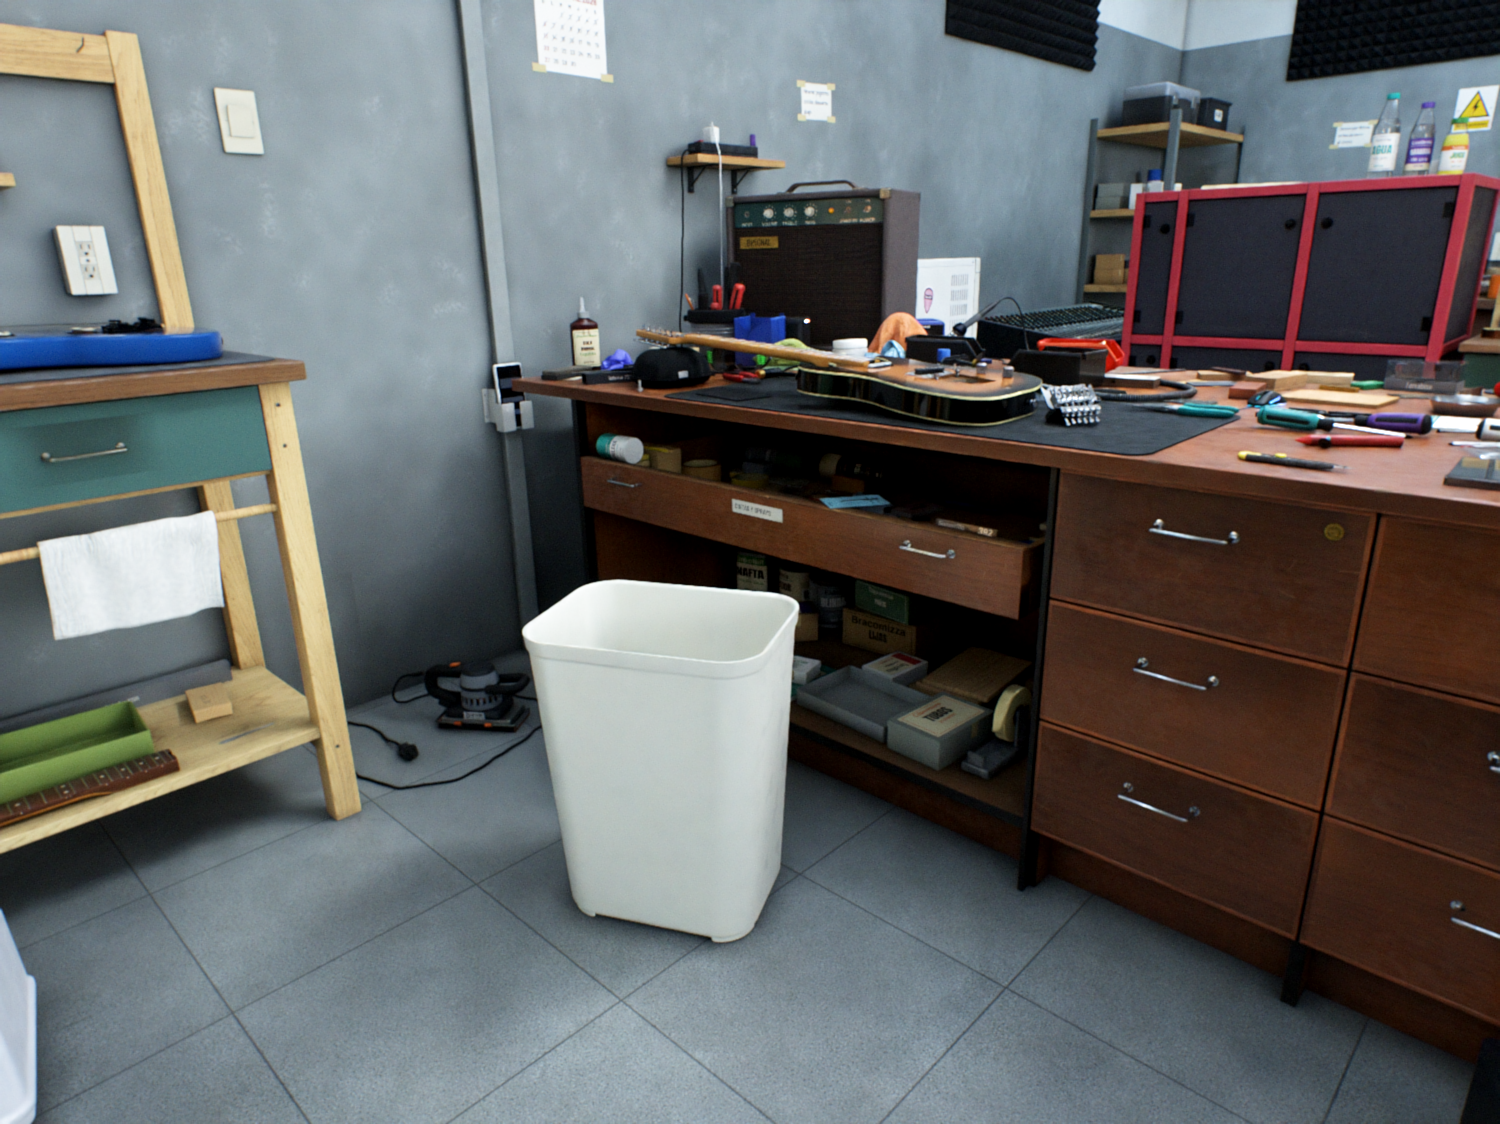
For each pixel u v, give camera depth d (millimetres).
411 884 1651
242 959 1482
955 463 2096
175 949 1507
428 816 1853
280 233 1984
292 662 2185
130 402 1453
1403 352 2690
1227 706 1285
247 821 1850
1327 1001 1352
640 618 1650
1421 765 1140
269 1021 1359
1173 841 1388
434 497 2360
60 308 1741
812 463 2354
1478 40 4113
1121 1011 1342
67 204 1718
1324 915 1262
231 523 1978
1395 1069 1238
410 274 2202
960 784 1662
